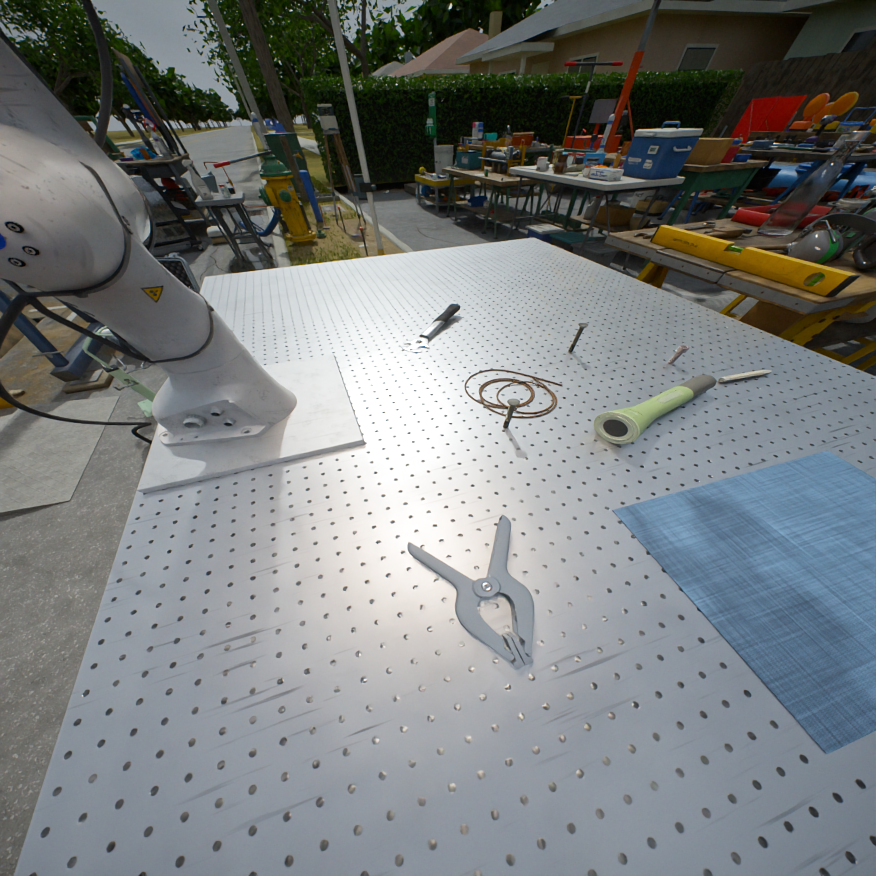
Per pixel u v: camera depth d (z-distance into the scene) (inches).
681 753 9.52
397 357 25.73
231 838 8.62
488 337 27.63
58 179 8.17
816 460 17.09
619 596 12.64
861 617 11.85
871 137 112.51
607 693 10.55
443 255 44.29
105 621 12.55
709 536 14.24
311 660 11.42
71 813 9.02
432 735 9.95
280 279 39.30
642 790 9.03
